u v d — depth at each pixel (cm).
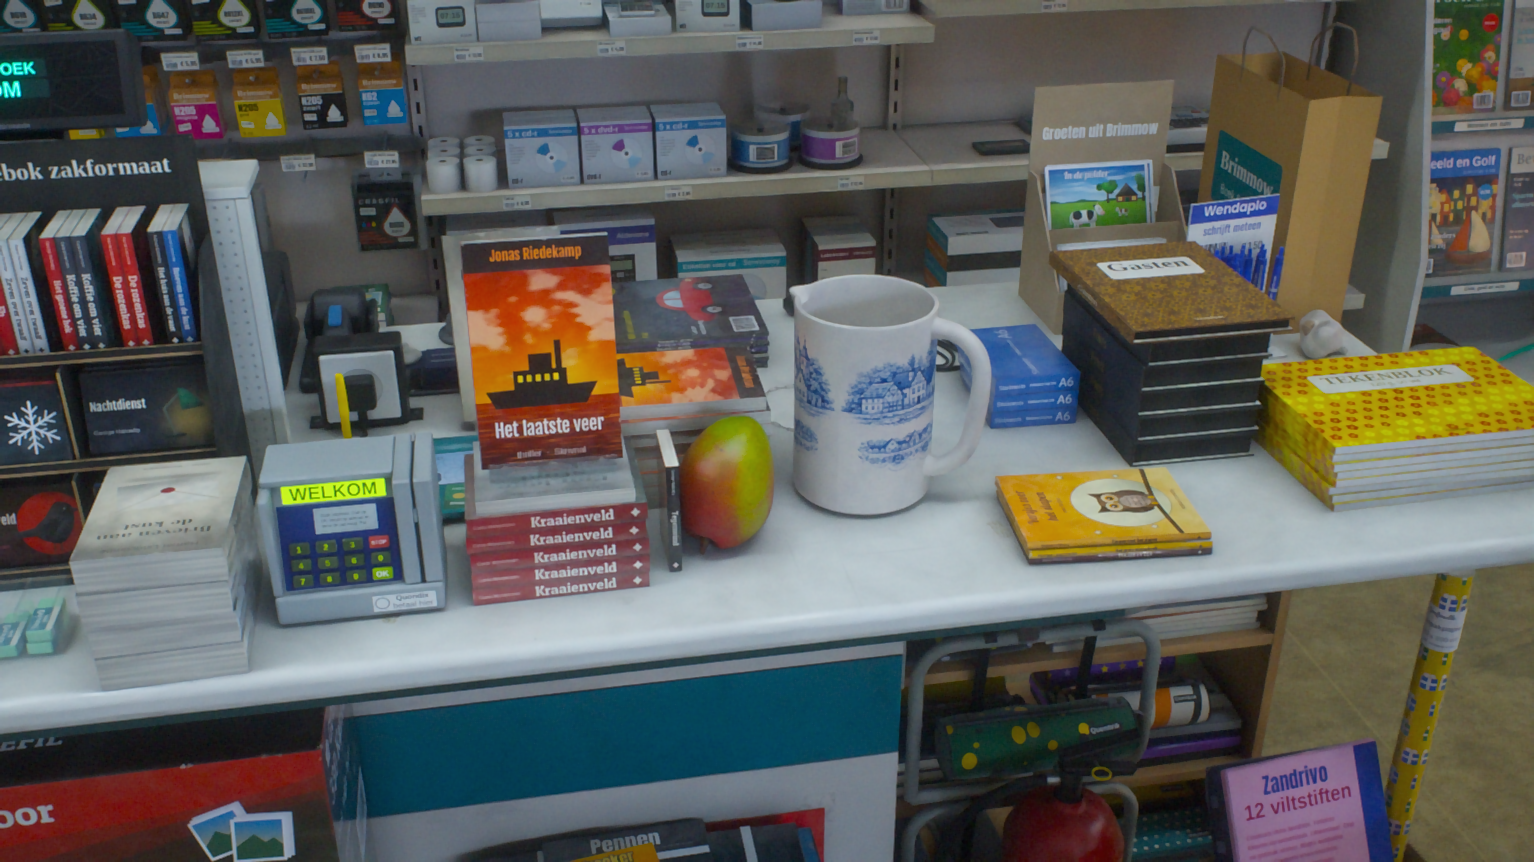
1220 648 223.0
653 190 302.0
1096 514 153.8
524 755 178.5
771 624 141.6
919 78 335.8
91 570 126.6
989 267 324.2
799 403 156.8
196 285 147.5
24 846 140.0
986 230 322.9
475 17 305.0
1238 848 193.2
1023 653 219.3
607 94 324.2
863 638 145.5
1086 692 220.0
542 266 137.7
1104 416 174.8
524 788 180.8
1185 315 163.5
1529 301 397.6
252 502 144.7
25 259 139.2
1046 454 171.3
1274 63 211.8
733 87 328.7
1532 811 269.1
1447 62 335.6
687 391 157.5
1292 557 151.5
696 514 148.1
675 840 183.2
